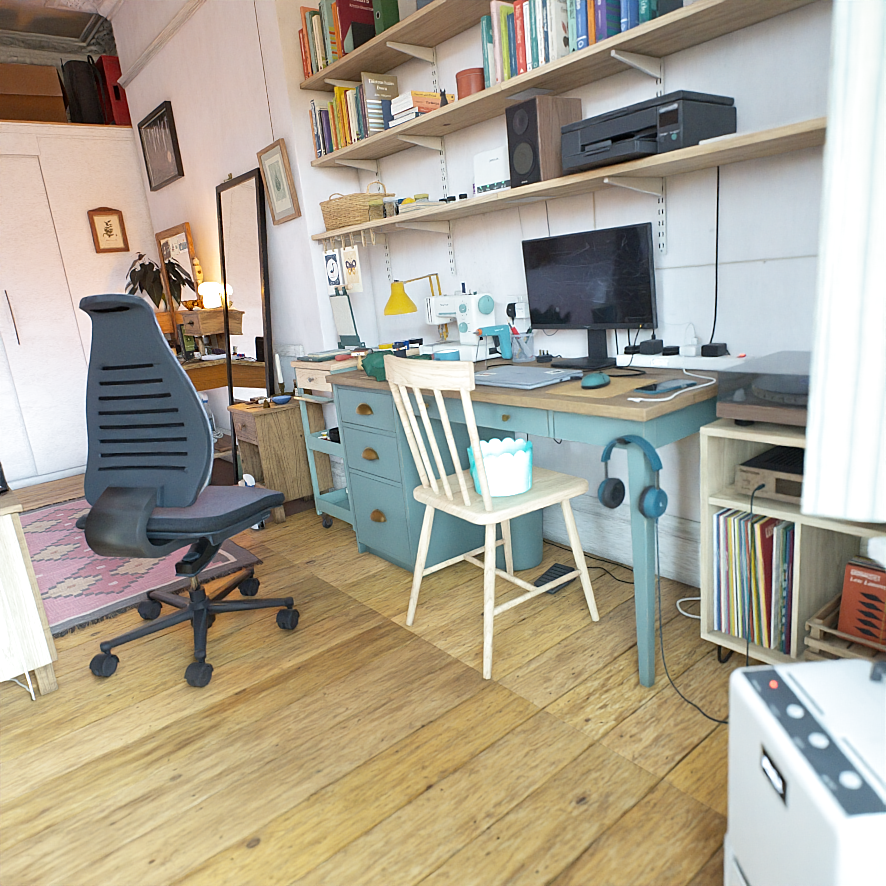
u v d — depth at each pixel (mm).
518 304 2452
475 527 2563
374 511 2513
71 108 4423
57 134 4176
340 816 1378
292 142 2905
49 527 3429
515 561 2390
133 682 1948
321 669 1915
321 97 2939
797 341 1757
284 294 3302
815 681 904
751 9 1540
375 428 2385
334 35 2651
